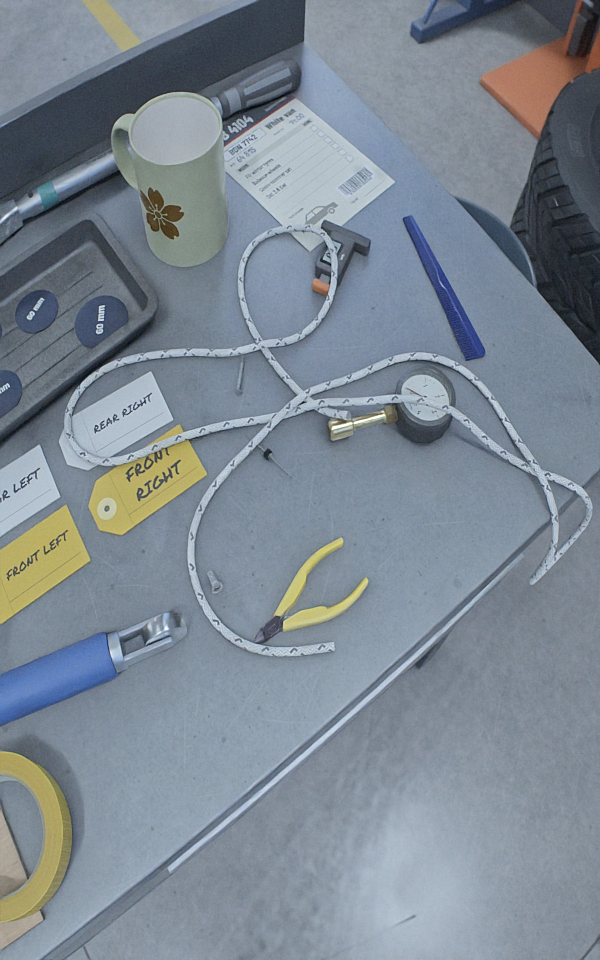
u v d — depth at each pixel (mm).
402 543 601
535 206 1329
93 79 732
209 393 657
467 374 668
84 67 2230
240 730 533
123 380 660
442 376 637
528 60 2276
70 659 516
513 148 2115
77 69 2225
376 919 1242
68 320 684
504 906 1253
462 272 729
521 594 1514
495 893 1263
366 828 1311
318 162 789
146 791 512
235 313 696
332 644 556
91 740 525
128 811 505
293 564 590
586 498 627
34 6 2398
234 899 1250
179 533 599
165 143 695
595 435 652
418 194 775
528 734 1390
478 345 685
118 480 616
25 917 462
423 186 780
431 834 1308
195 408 650
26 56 2261
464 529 608
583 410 663
